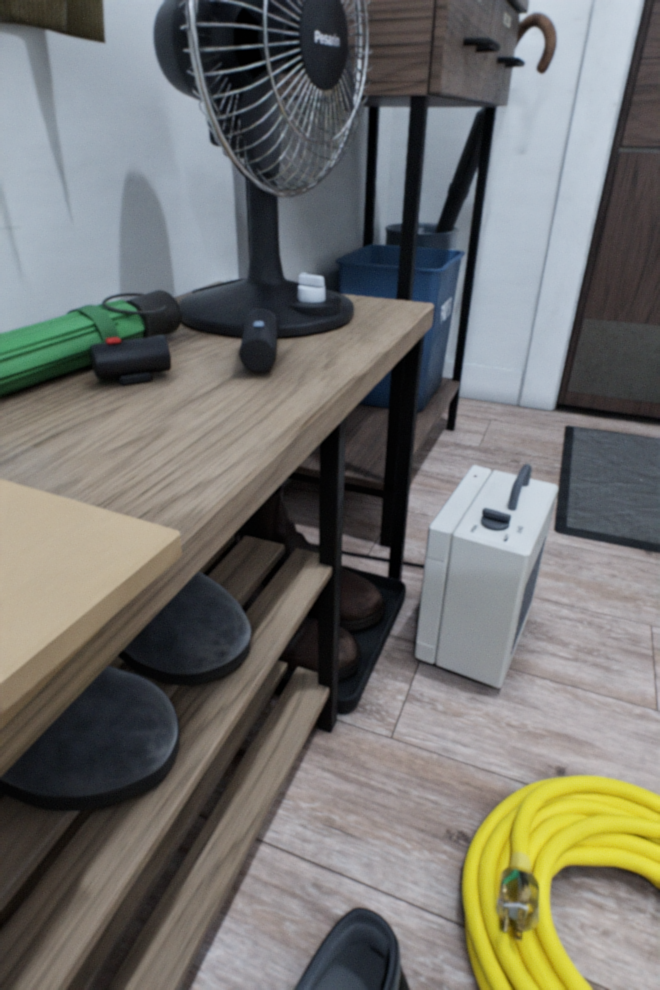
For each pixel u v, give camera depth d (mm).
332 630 713
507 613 789
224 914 617
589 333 1617
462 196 1444
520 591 770
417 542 1169
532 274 1602
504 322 1680
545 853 624
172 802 435
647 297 1534
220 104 664
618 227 1491
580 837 642
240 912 619
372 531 1199
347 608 939
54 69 623
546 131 1456
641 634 965
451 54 806
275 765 667
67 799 421
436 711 831
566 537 1191
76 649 270
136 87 729
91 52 661
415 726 810
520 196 1533
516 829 641
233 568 664
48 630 239
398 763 763
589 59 1358
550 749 784
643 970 585
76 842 411
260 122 574
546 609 1011
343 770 754
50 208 648
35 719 266
